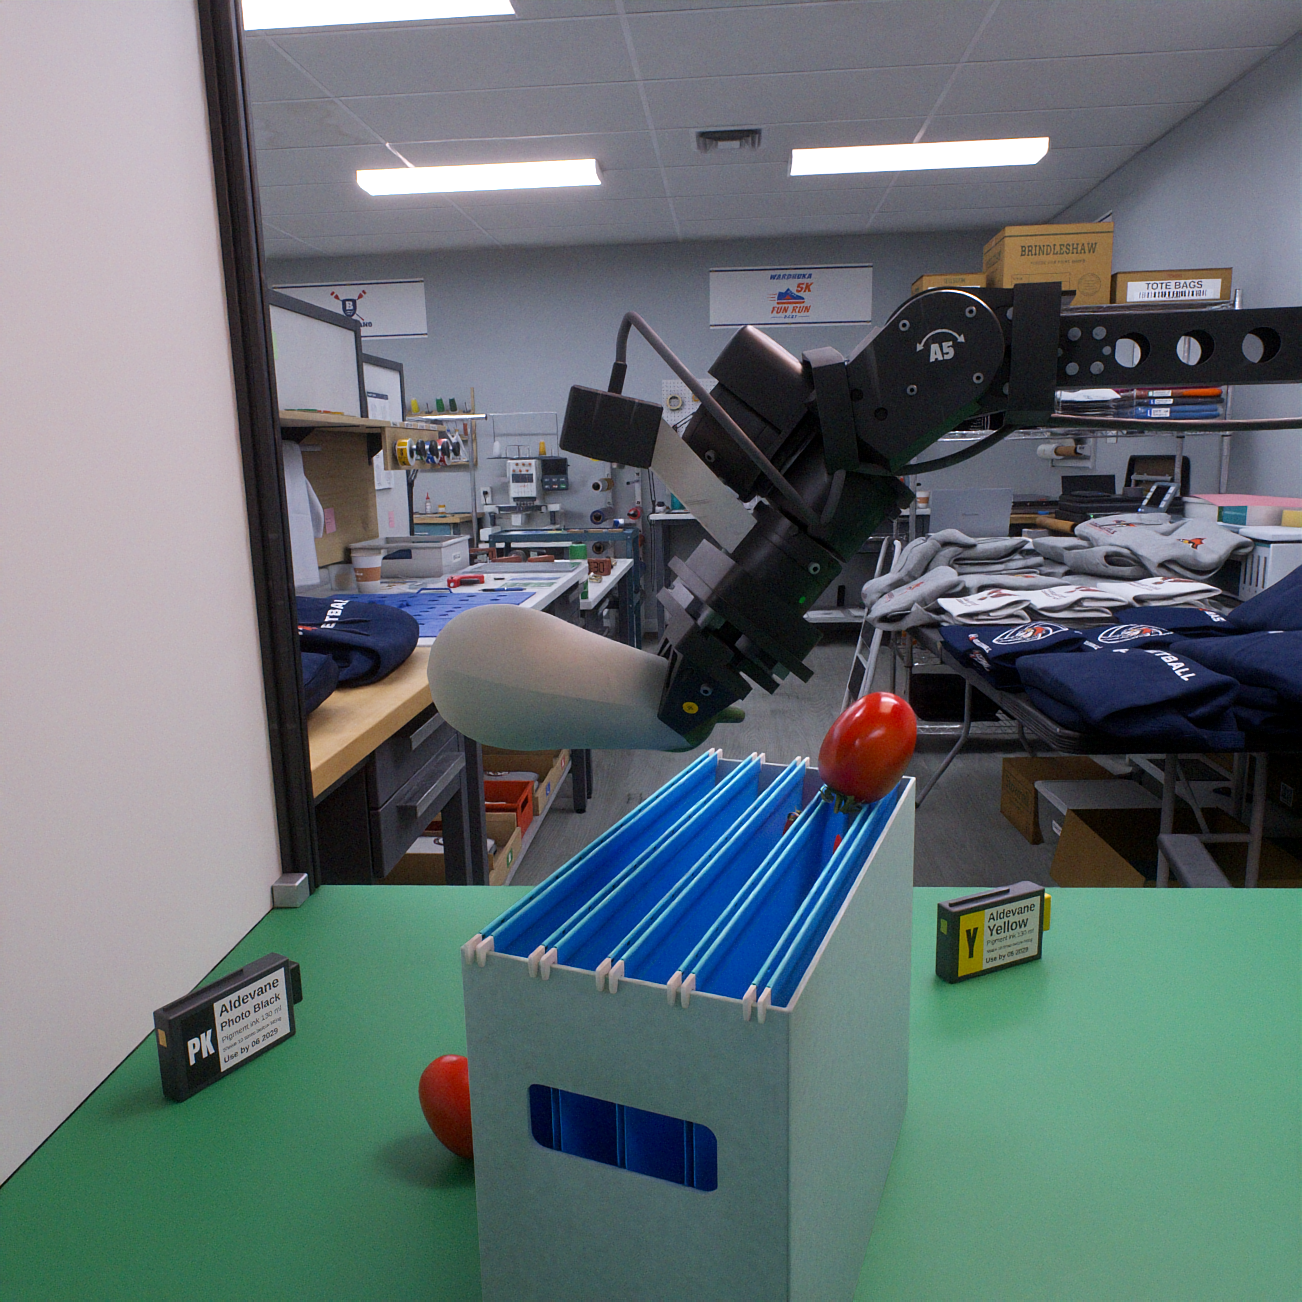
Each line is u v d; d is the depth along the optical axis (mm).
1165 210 4810
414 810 1739
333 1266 587
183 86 904
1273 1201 620
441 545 3265
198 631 919
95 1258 598
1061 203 6113
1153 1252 583
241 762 999
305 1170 668
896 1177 648
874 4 3327
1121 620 2652
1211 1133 682
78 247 752
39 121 710
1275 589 2271
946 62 3841
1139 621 2617
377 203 5726
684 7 3315
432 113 4267
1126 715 1826
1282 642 1871
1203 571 3029
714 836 633
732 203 5921
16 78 687
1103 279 3858
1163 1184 636
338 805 1573
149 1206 639
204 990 763
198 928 913
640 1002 422
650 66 3810
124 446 808
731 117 4409
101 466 777
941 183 5587
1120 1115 703
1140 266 5112
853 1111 529
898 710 600
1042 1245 590
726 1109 415
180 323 894
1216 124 4296
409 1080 762
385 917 1036
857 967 519
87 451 760
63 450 732
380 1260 591
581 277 7062
